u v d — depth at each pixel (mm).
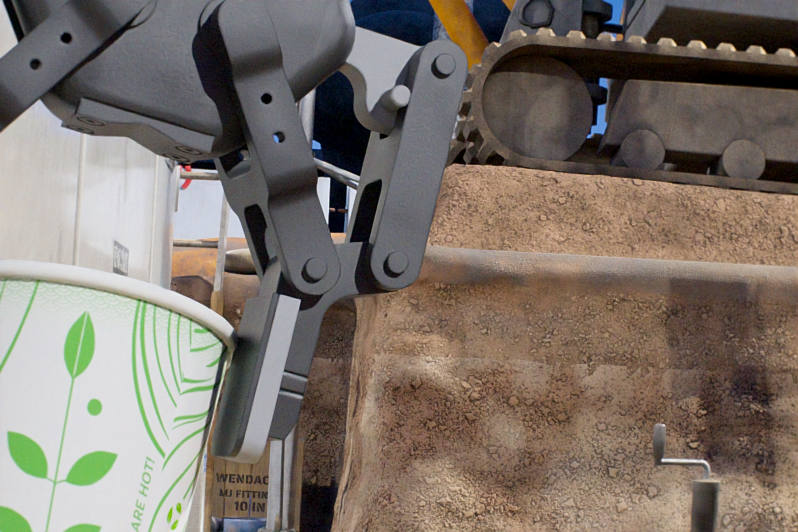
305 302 469
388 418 5967
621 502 5896
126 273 3110
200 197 12602
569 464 5950
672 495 5885
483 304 6049
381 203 474
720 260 6174
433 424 5940
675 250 6182
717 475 5905
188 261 11257
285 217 464
